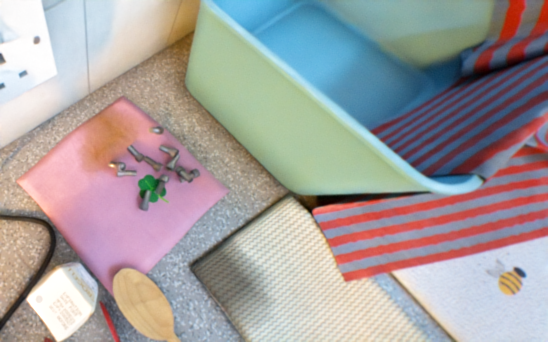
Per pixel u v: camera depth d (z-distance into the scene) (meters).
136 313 0.247
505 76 0.244
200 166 0.301
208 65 0.267
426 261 0.260
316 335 0.239
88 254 0.272
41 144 0.315
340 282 0.253
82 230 0.280
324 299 0.248
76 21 0.225
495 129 0.188
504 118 0.192
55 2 0.197
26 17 0.156
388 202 0.280
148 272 0.266
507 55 0.250
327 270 0.256
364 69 0.337
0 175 0.303
